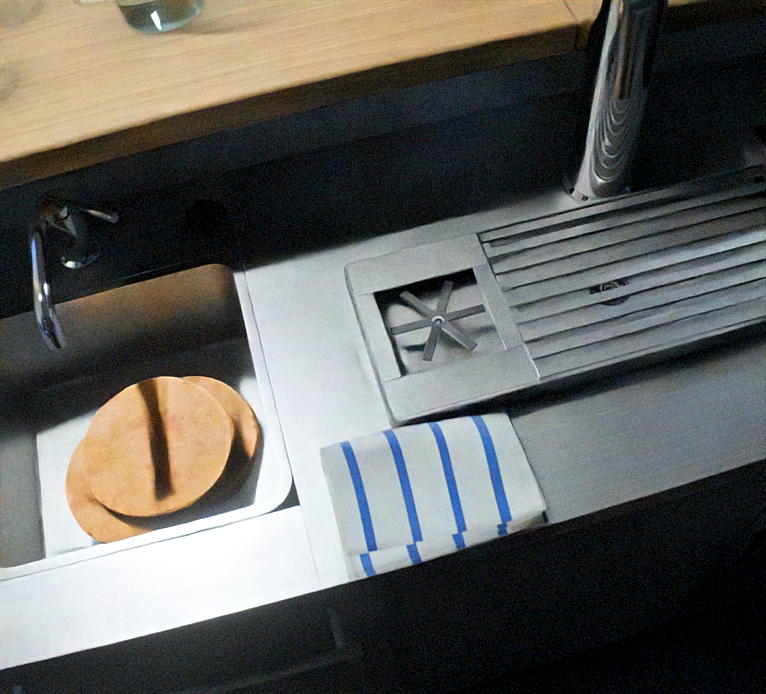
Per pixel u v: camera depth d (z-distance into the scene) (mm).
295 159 1128
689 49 1149
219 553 859
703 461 874
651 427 898
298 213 1080
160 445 1037
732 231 985
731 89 1149
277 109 908
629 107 920
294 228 1068
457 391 900
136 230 1085
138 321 1104
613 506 858
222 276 1070
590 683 1608
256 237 1065
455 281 1006
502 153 1110
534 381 900
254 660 1039
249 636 948
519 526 850
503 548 875
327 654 901
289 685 1197
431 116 1139
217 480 1017
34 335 1071
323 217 1074
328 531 864
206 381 1132
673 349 915
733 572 1109
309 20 937
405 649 1374
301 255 1045
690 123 1119
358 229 1060
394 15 932
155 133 891
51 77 921
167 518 1008
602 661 1628
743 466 870
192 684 1066
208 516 1060
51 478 1099
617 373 926
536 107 1150
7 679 878
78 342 1107
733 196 1011
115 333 1112
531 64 1105
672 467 873
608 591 1178
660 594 1297
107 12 975
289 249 1051
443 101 1122
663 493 869
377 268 988
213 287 1088
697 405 907
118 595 843
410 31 916
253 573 846
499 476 867
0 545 923
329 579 839
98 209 937
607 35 849
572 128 1126
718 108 1131
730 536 1115
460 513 857
